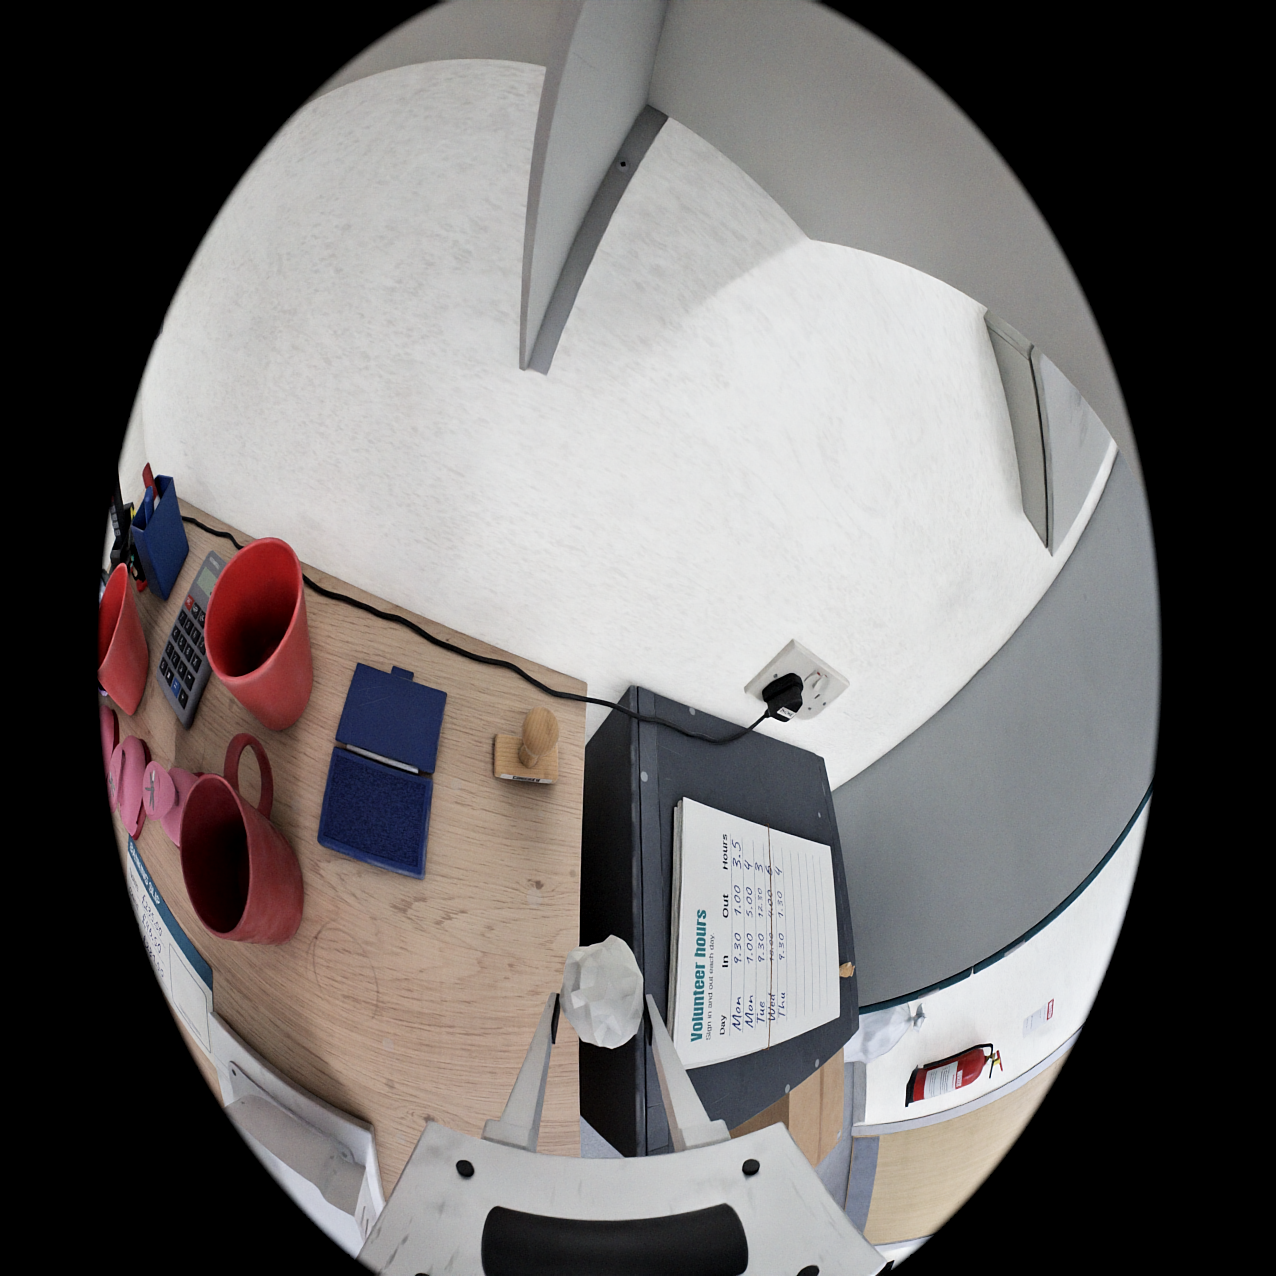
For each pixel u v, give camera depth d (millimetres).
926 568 283
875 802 596
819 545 278
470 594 311
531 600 320
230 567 125
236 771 101
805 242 123
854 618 339
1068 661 204
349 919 167
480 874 247
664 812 335
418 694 278
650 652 372
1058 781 195
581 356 183
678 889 293
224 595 122
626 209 123
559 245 107
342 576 279
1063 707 208
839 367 174
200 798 69
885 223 52
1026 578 263
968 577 283
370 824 203
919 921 412
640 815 322
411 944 190
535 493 247
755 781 426
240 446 142
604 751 413
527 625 341
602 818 375
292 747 188
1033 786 253
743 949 288
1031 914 177
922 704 484
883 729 532
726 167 100
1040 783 238
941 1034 658
